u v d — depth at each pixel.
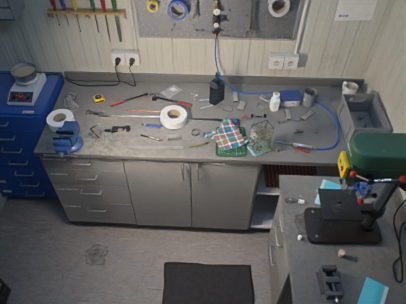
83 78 2.668
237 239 2.848
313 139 2.271
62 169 2.389
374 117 2.308
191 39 2.410
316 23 2.280
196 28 2.330
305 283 1.747
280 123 2.357
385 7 2.182
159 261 2.741
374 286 1.730
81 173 2.405
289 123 2.363
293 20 2.253
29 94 2.420
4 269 2.717
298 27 2.306
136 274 2.679
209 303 2.534
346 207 1.765
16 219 2.989
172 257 2.760
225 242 2.833
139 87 2.615
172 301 2.541
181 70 2.591
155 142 2.273
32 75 2.423
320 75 2.553
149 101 2.518
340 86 2.586
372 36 2.320
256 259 2.741
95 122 2.393
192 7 2.231
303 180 2.135
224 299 2.550
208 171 2.314
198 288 2.601
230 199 2.517
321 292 1.710
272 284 2.436
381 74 2.291
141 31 2.367
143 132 2.330
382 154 1.439
